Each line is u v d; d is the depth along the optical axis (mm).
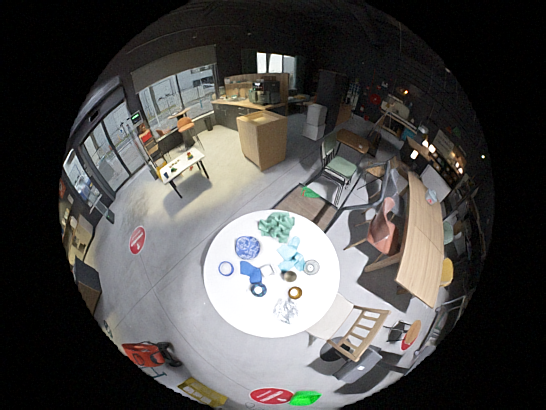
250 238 862
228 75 2849
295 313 563
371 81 3465
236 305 614
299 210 1714
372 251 1501
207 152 2818
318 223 1604
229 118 3118
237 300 634
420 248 741
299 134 3294
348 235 1668
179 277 1256
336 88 2238
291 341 892
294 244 857
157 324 723
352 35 1862
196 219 1784
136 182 2319
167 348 499
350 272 1364
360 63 3067
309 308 609
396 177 1415
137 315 651
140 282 1041
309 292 671
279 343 878
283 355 766
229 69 2695
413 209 1017
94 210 1203
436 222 883
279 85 2095
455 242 1079
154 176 2253
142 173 2527
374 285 1212
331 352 719
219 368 532
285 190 2124
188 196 2038
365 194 2109
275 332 517
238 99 2965
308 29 2471
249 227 930
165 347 456
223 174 2343
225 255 802
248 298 647
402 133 3718
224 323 994
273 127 1866
